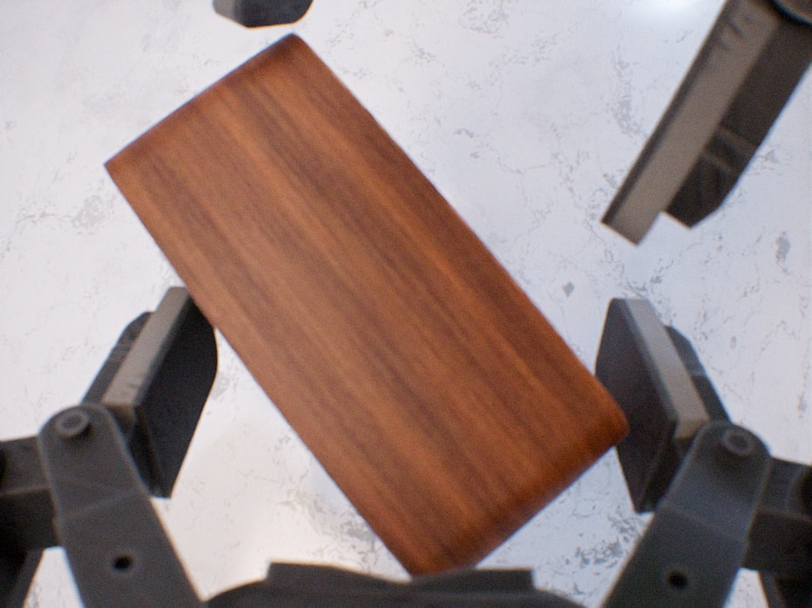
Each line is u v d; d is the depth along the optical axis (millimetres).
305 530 222
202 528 225
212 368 129
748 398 218
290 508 224
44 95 273
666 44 251
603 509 215
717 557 62
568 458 101
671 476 91
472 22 260
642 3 256
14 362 245
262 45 266
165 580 61
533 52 254
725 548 63
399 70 257
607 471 218
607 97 248
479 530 99
